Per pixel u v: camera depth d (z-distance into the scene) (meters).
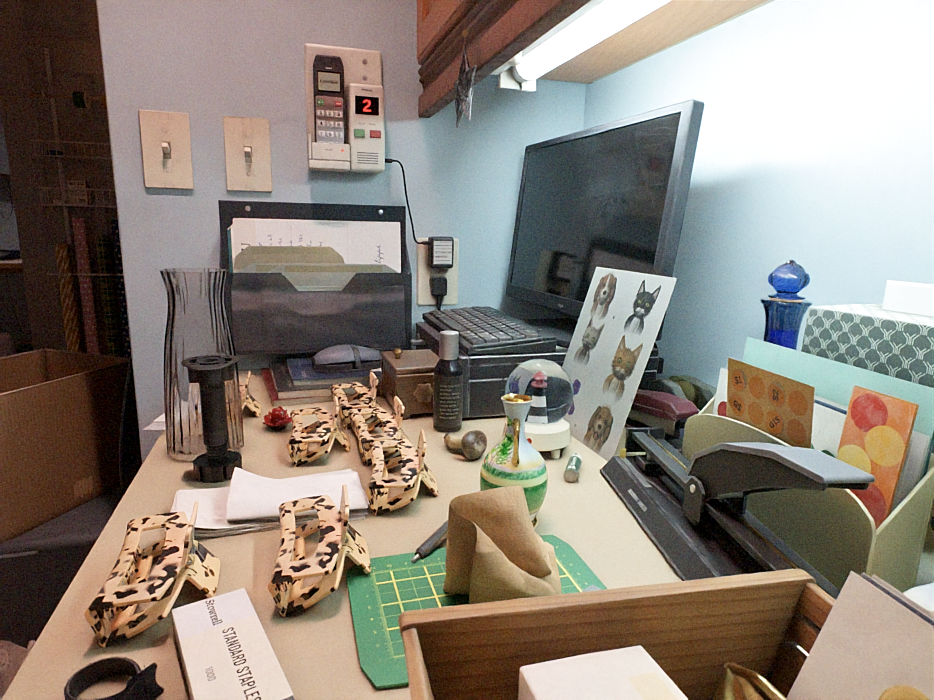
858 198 0.582
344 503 0.437
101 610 0.364
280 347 0.987
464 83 0.678
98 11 0.865
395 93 1.006
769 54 0.681
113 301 2.393
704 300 0.805
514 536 0.403
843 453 0.427
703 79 0.790
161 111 0.909
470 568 0.397
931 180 0.515
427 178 1.051
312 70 0.948
